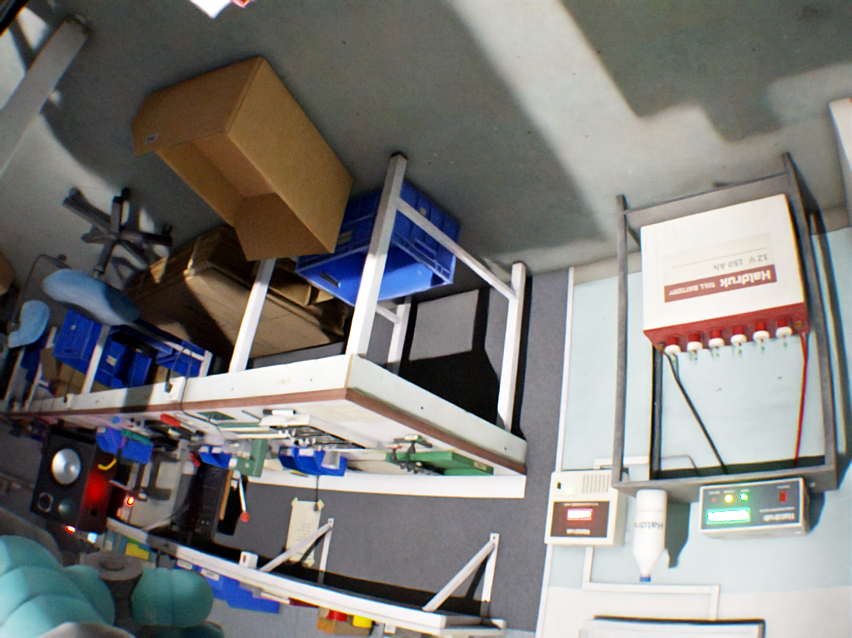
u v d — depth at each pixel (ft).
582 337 7.127
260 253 6.678
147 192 7.466
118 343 11.322
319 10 4.531
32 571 0.205
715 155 5.315
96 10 4.568
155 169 6.947
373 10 4.482
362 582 7.539
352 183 6.751
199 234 8.349
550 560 6.057
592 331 7.071
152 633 0.364
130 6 4.538
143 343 11.778
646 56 4.443
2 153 4.035
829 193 5.362
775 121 4.710
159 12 4.612
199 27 4.777
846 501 4.341
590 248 7.218
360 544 7.870
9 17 3.284
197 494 9.579
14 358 17.074
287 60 5.101
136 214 8.049
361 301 5.402
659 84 4.686
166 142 4.945
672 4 3.913
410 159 6.218
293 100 5.536
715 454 5.396
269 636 8.124
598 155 5.681
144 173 7.054
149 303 9.261
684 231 5.792
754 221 5.291
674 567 5.181
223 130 4.642
